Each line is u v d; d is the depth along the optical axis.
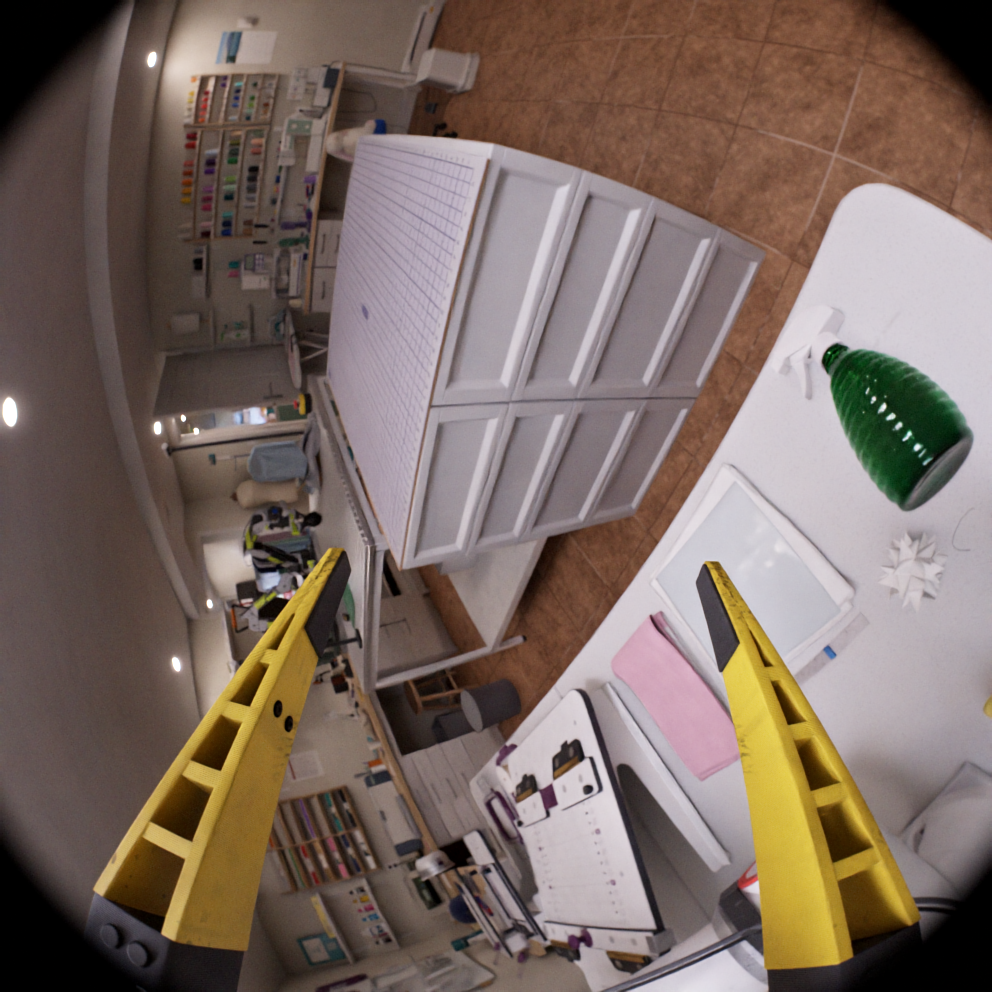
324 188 2.963
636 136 1.233
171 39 1.416
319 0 1.747
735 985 0.149
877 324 0.290
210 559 4.882
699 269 0.926
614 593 1.733
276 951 1.570
